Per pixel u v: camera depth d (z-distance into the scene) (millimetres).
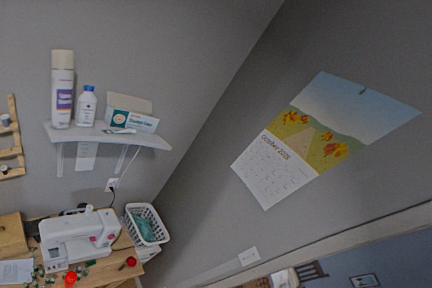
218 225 582
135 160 686
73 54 165
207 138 435
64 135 368
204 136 445
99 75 273
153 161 694
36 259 889
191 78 224
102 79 287
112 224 658
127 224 1073
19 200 822
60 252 820
